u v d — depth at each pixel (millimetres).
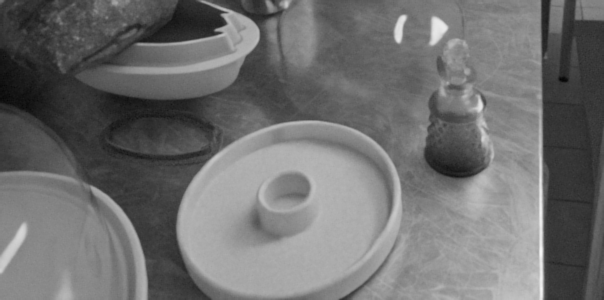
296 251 534
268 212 540
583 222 1625
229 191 598
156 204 602
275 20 873
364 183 593
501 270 511
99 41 615
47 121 724
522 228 544
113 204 447
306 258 527
